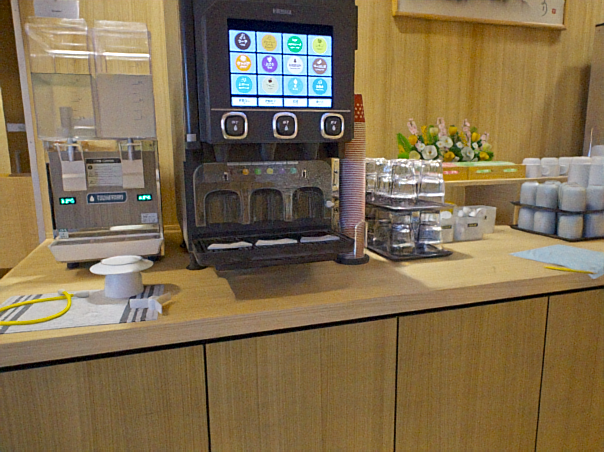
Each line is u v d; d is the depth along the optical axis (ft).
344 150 3.799
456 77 7.137
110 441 3.079
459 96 7.210
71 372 2.926
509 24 7.176
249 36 2.997
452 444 4.011
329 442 3.616
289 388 3.426
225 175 3.749
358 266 4.269
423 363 3.766
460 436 4.024
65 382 2.925
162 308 3.227
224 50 2.949
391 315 3.763
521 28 7.346
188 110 3.183
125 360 3.018
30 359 2.746
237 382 3.289
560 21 7.492
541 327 4.099
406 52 6.811
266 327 3.179
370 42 6.614
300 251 3.499
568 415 4.398
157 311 3.144
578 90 7.902
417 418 3.844
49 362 3.012
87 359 2.959
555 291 4.271
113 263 3.436
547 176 6.533
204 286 3.719
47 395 2.905
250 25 2.993
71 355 2.814
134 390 3.070
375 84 6.747
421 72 6.940
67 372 2.919
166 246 5.216
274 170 3.865
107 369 2.992
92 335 2.832
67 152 4.082
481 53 7.200
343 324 3.482
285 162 3.882
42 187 5.642
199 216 3.819
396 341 3.648
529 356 4.114
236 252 3.342
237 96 3.044
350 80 3.241
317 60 3.161
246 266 3.443
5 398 2.832
